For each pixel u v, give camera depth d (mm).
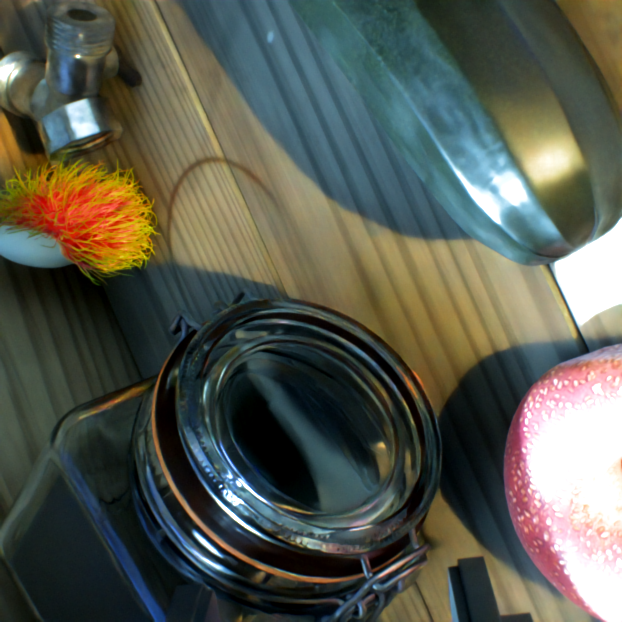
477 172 300
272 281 457
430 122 303
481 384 392
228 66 443
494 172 298
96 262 490
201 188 474
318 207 427
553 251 309
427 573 437
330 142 414
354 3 311
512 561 403
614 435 330
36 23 532
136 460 369
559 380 341
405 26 303
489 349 385
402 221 399
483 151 298
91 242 487
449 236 385
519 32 297
